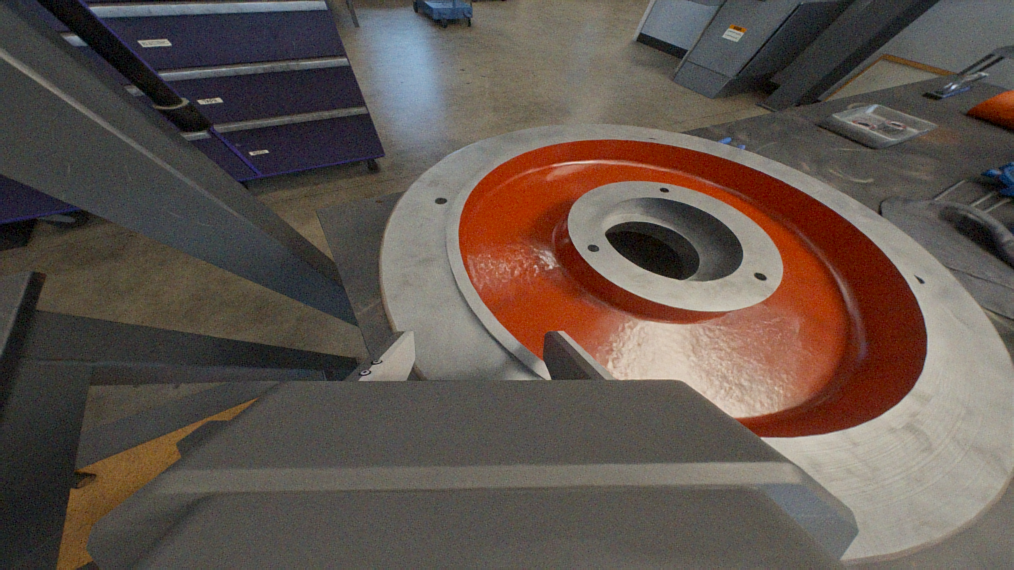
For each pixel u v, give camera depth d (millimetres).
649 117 2238
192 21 796
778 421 146
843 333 183
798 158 440
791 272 211
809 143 471
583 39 3359
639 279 166
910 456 123
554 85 2511
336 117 1192
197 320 1053
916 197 394
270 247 381
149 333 353
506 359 139
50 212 1117
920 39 1895
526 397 52
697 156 259
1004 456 125
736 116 2332
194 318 1057
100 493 560
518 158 239
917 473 119
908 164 447
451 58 2767
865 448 124
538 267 201
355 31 3094
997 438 129
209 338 436
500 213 233
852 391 152
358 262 277
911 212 363
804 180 247
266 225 370
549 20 3778
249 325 1052
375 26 3235
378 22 3330
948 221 350
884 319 176
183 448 53
